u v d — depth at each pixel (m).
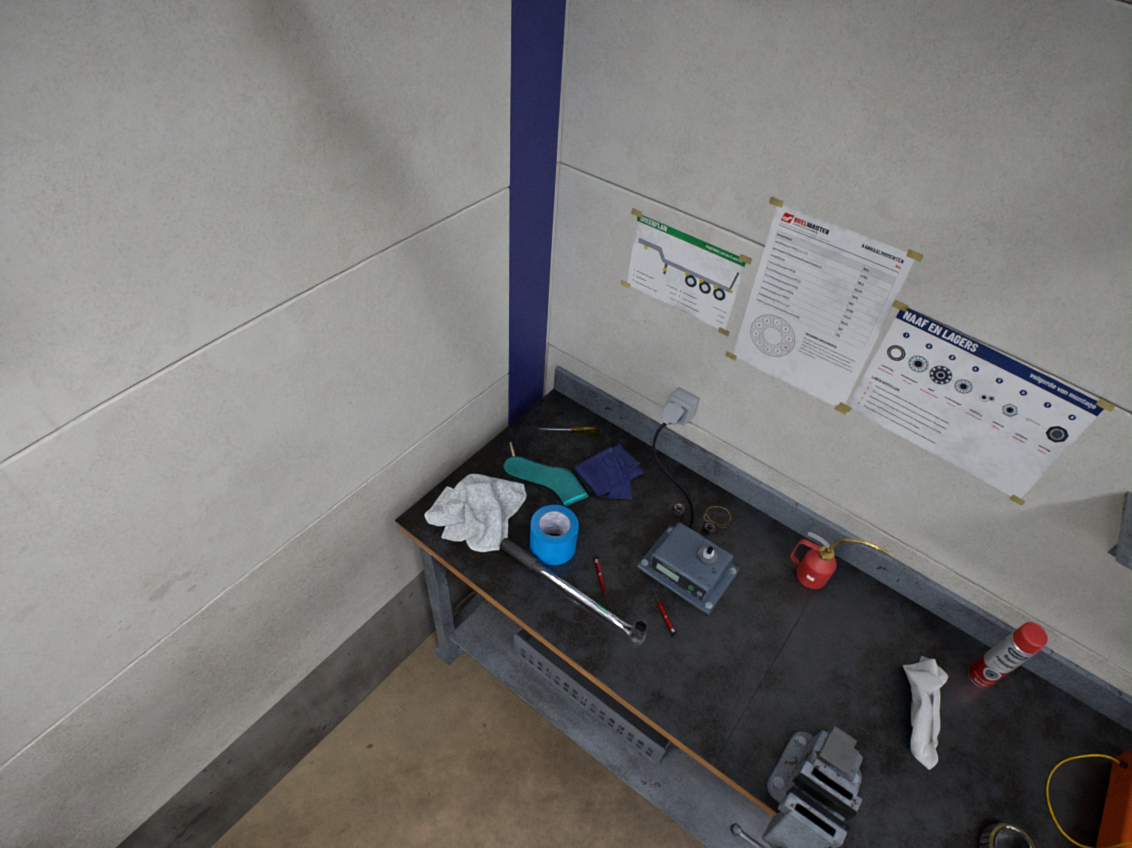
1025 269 1.079
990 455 1.311
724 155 1.331
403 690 2.301
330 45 0.977
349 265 1.243
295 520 1.488
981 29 0.927
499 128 1.386
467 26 1.172
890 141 1.110
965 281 1.159
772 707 1.440
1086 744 1.383
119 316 0.922
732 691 1.464
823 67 1.111
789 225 1.326
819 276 1.346
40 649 1.070
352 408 1.460
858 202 1.209
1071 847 1.226
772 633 1.569
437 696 2.294
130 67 0.768
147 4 0.745
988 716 1.433
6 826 1.173
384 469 1.680
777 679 1.487
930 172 1.096
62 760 1.228
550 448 1.954
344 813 2.003
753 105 1.232
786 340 1.488
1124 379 1.062
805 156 1.224
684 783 1.968
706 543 1.657
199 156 0.902
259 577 1.480
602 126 1.479
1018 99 0.948
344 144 1.094
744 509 1.832
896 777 1.336
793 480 1.722
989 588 1.492
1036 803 1.293
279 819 1.973
